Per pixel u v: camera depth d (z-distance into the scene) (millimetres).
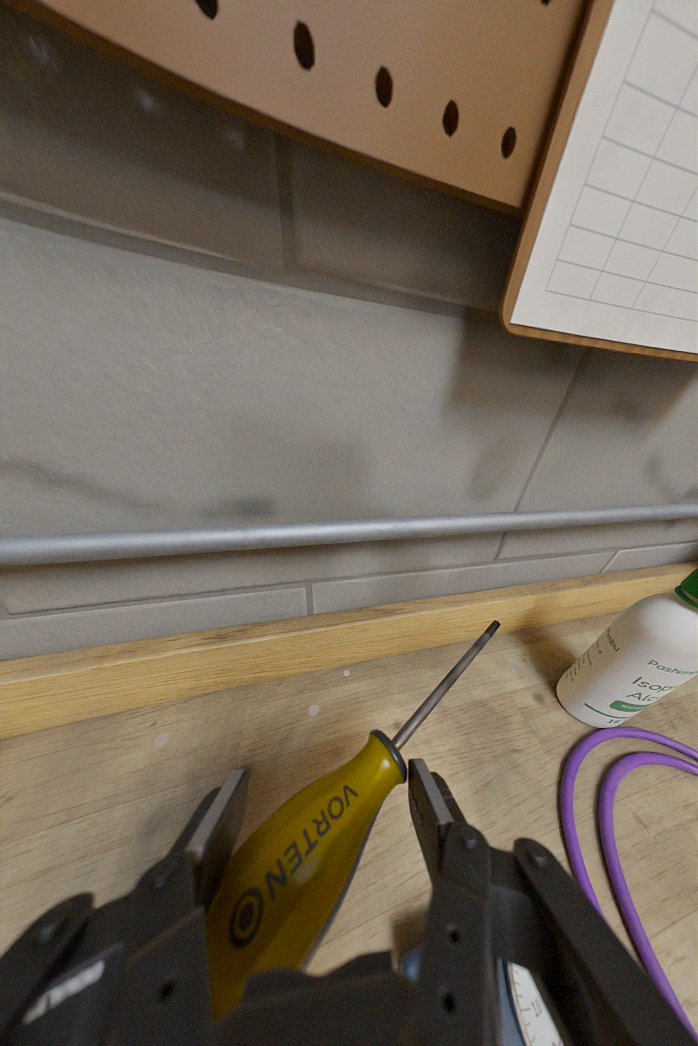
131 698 223
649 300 140
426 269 136
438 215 127
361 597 266
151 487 159
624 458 252
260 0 78
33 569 168
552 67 97
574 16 94
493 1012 56
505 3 89
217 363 135
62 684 194
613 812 207
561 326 135
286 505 188
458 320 153
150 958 54
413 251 131
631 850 192
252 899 84
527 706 266
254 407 150
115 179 101
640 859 190
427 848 95
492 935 73
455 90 93
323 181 112
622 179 111
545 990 68
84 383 127
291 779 203
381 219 122
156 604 207
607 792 211
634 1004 54
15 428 130
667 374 211
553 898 69
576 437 222
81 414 132
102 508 158
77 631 202
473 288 146
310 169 110
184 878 71
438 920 59
